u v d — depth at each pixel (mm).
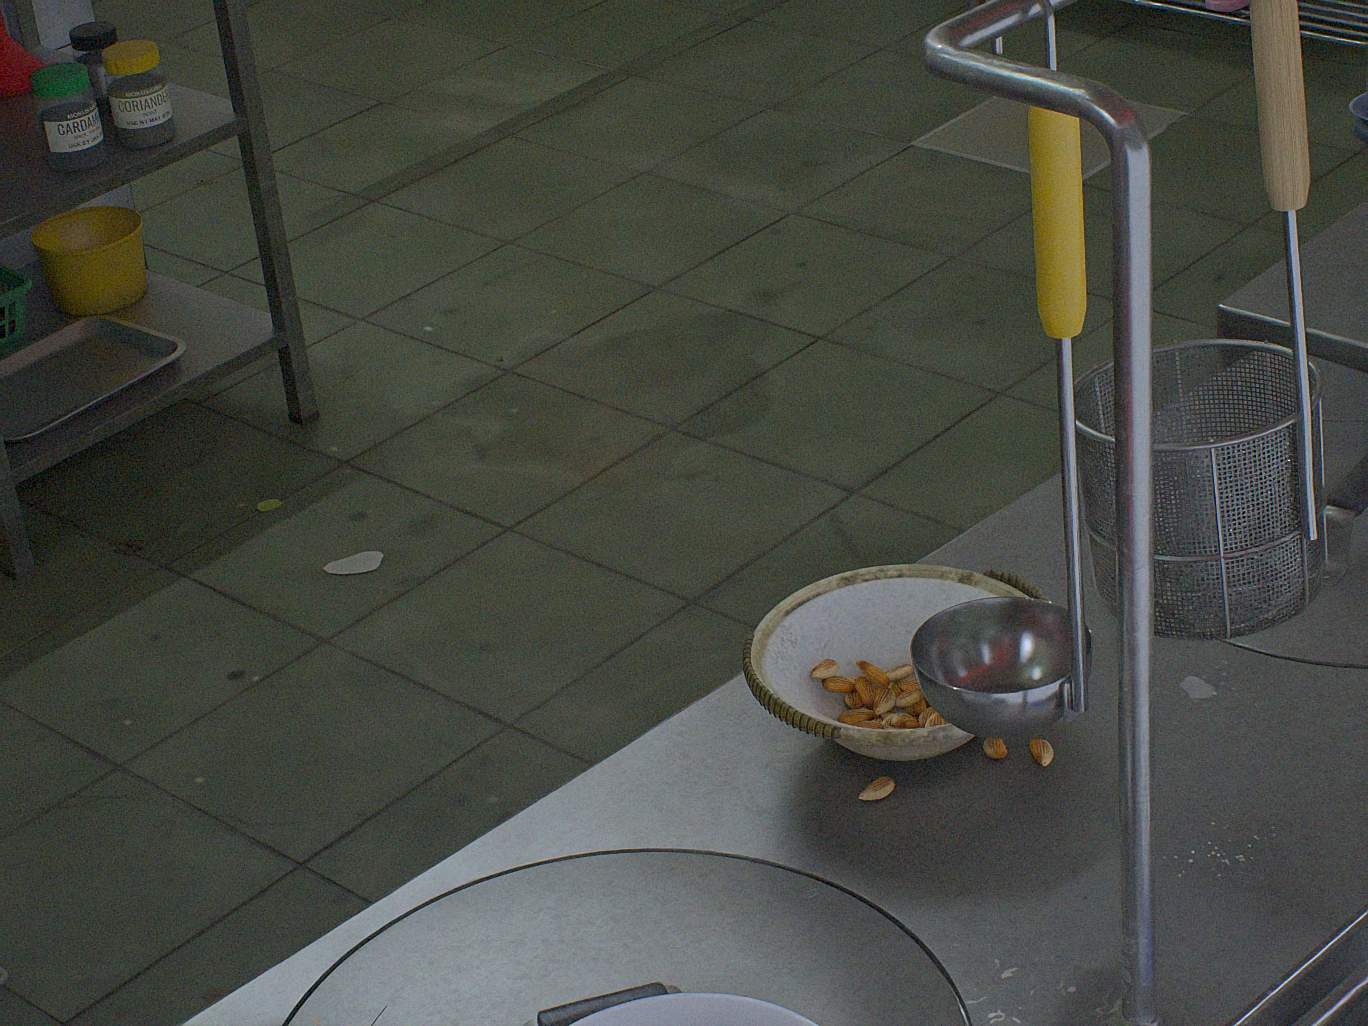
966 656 1446
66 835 2839
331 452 3520
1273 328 1989
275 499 3420
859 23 4711
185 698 3045
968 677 1443
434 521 3340
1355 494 1681
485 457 3470
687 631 3070
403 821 2805
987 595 1598
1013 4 1196
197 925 2686
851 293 3787
